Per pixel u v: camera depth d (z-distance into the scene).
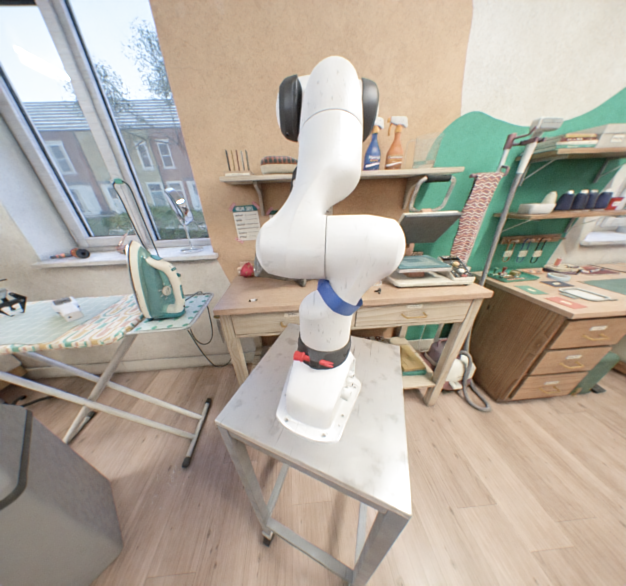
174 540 0.815
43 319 0.760
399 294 0.876
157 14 0.780
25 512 0.531
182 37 0.812
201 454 1.091
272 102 0.924
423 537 0.797
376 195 1.143
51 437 0.752
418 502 0.888
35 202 1.185
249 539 0.810
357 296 0.327
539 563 0.731
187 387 1.493
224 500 0.919
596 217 1.292
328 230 0.285
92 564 0.706
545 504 0.867
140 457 1.089
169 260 1.201
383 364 0.520
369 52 0.867
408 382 1.208
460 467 0.995
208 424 1.237
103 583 0.729
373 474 0.316
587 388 1.289
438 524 0.827
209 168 1.030
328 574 0.727
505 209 1.025
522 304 1.102
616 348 1.474
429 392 1.252
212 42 0.824
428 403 1.271
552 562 0.732
